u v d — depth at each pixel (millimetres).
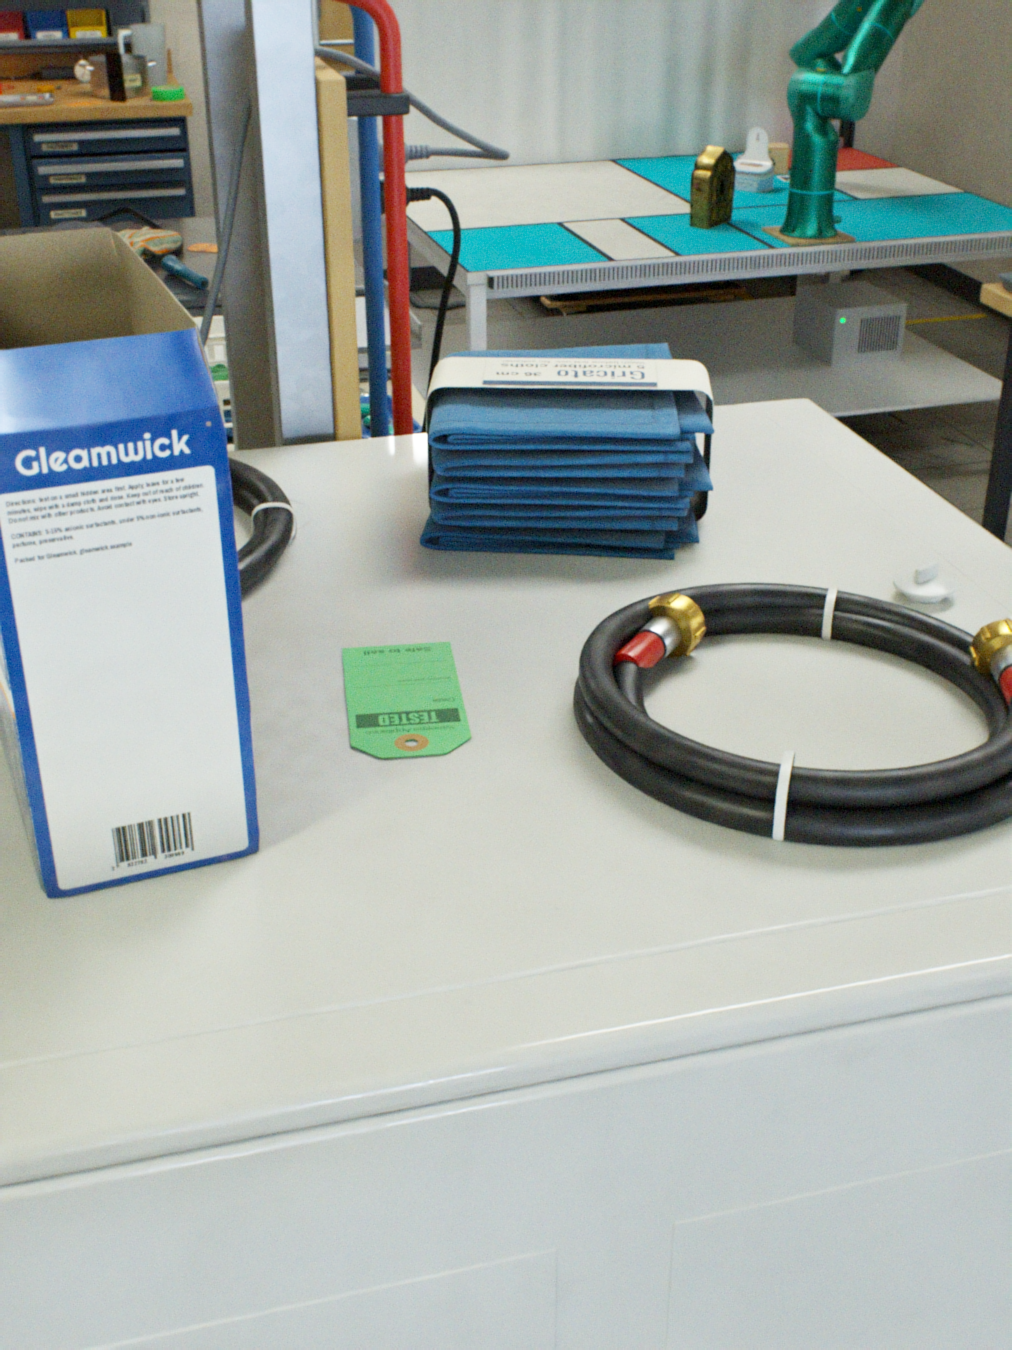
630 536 1010
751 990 642
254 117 1126
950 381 4953
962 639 864
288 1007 630
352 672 871
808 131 4301
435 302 6611
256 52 1086
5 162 6116
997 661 822
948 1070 674
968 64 6401
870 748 803
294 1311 635
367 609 942
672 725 823
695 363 1062
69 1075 599
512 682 864
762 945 667
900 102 6943
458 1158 622
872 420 5337
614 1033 621
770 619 905
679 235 4488
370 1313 646
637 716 765
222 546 650
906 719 829
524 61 5223
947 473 4912
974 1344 764
